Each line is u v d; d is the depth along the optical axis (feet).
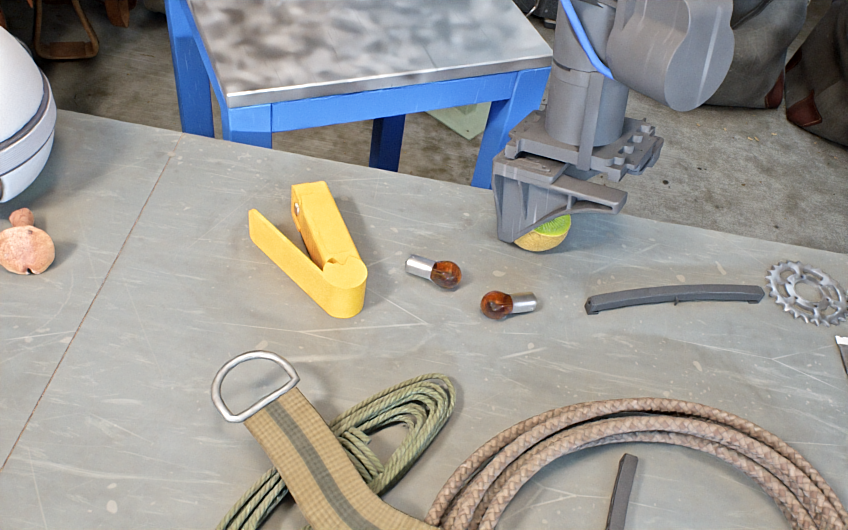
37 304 1.831
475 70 2.570
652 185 7.306
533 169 1.875
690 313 2.108
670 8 1.504
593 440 1.738
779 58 7.924
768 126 8.201
